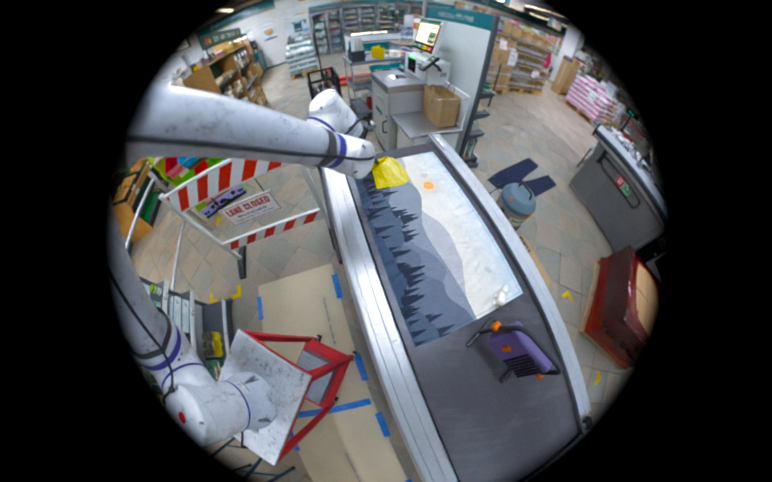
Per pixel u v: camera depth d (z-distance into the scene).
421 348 0.523
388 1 4.115
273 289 1.460
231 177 0.893
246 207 1.124
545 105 3.380
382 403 1.066
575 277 1.419
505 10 4.821
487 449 0.342
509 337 0.376
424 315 0.570
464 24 0.955
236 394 0.325
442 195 0.791
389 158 0.836
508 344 0.384
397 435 0.943
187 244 1.682
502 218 0.714
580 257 1.514
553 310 0.529
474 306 0.575
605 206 1.521
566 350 0.453
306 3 3.752
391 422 0.995
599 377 0.905
